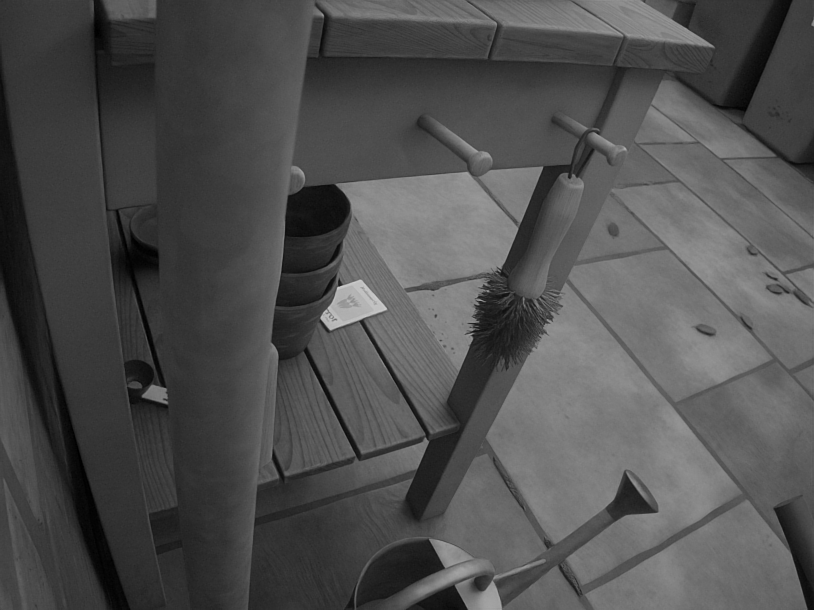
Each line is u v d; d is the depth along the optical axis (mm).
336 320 1007
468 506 1145
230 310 221
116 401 550
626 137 614
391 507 1113
